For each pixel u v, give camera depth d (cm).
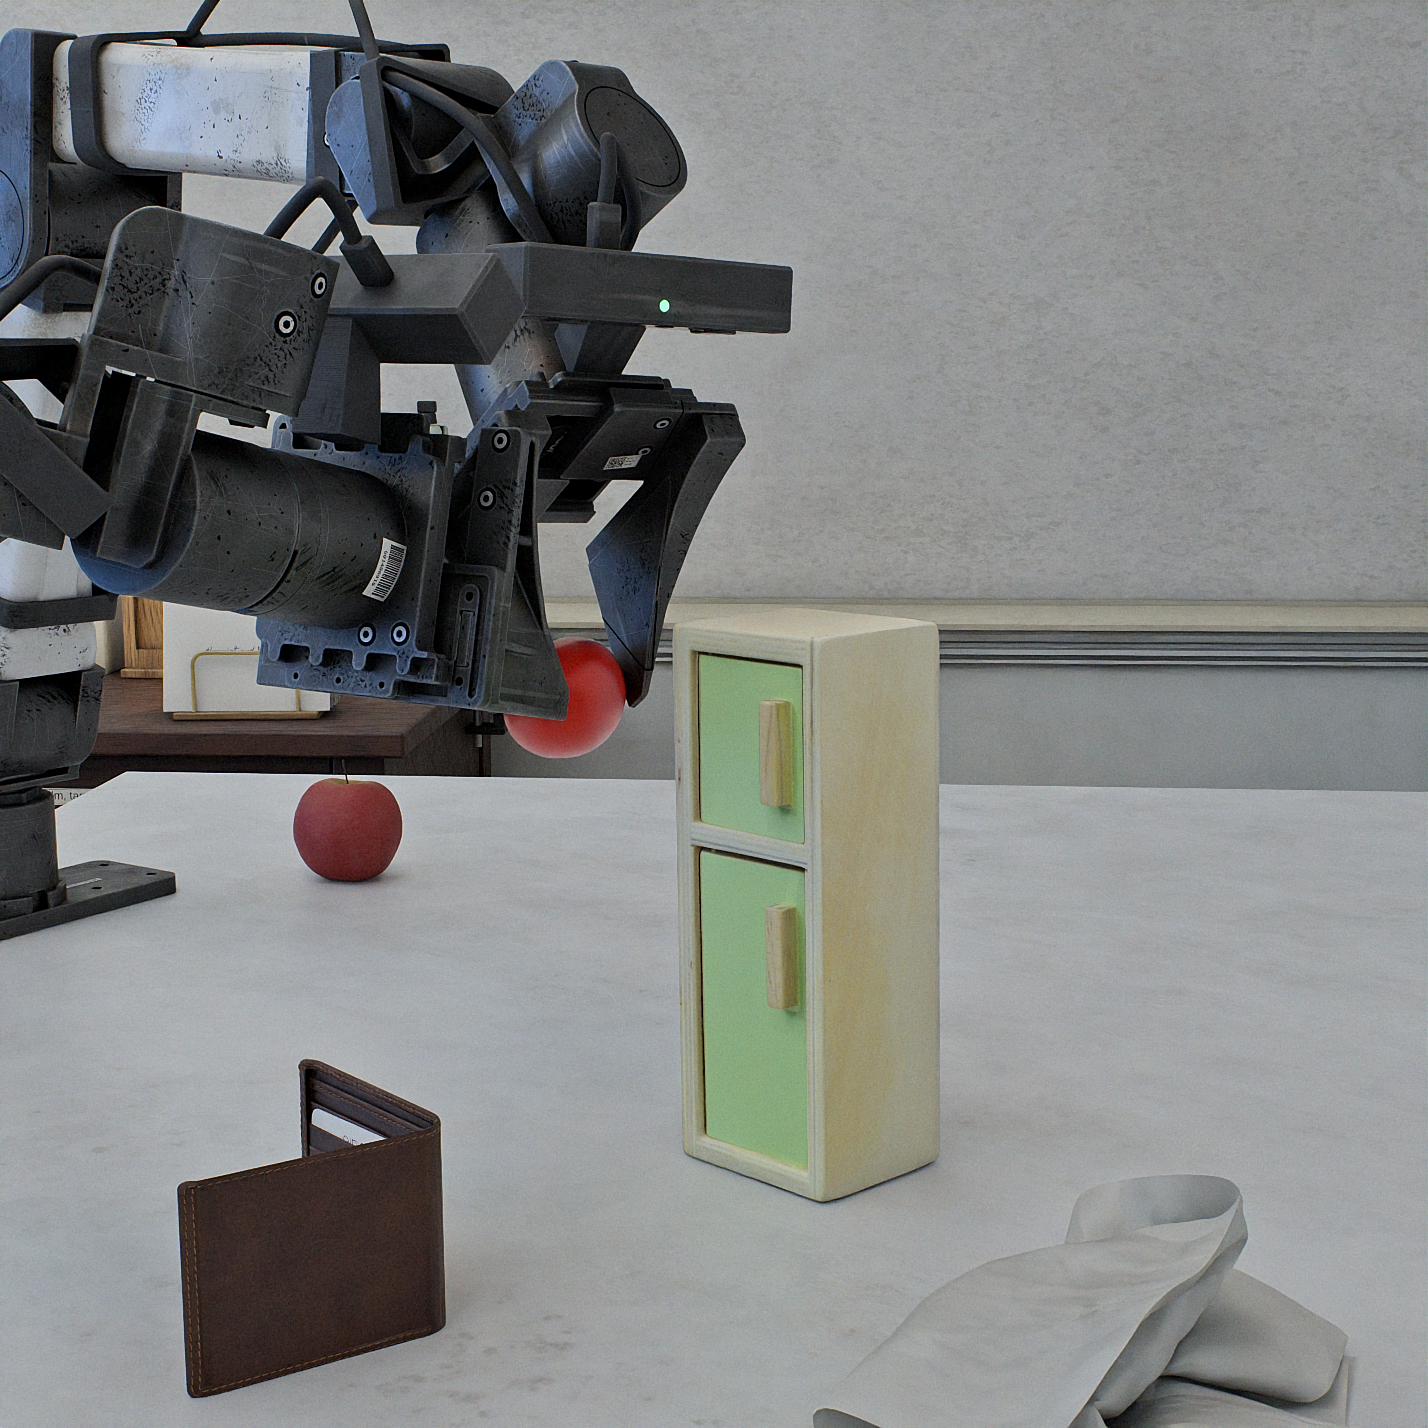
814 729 81.9
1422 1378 70.8
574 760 280.5
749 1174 87.4
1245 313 265.2
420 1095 97.3
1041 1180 87.3
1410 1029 105.6
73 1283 78.4
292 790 161.3
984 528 271.8
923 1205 84.9
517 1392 70.2
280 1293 70.9
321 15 268.2
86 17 270.5
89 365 71.2
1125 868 136.9
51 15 270.8
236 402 73.4
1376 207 262.1
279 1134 92.7
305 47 268.9
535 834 146.9
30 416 70.2
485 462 82.1
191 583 73.4
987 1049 103.0
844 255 267.8
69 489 69.6
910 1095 87.3
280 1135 92.6
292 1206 70.7
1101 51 261.7
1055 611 270.9
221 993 112.3
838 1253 80.5
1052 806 154.5
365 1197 72.1
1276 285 264.4
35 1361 72.5
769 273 90.1
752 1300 76.7
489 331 78.1
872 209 266.7
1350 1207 84.4
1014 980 113.8
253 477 74.4
